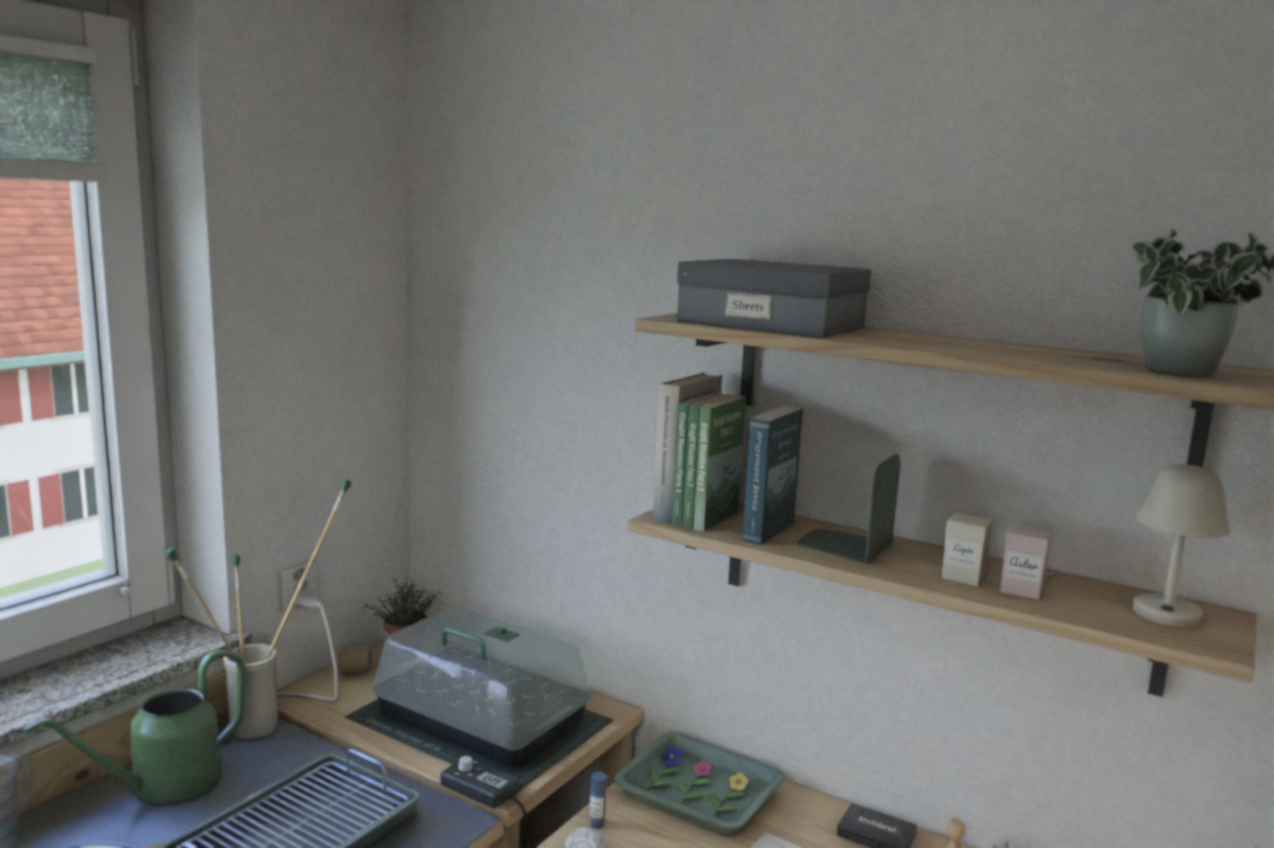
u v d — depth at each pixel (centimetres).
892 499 148.4
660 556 180.8
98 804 152.1
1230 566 132.2
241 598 179.7
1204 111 125.0
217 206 163.6
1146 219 130.5
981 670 152.6
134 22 160.9
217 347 167.7
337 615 200.3
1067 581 139.1
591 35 169.9
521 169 182.5
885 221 148.7
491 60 181.9
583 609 192.5
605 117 171.2
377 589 208.8
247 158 167.0
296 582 188.5
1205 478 121.4
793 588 167.4
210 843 143.7
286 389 181.1
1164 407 133.1
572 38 172.0
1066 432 140.2
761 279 140.2
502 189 185.6
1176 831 141.5
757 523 148.4
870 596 160.3
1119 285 133.5
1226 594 133.0
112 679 160.7
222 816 145.3
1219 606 132.4
